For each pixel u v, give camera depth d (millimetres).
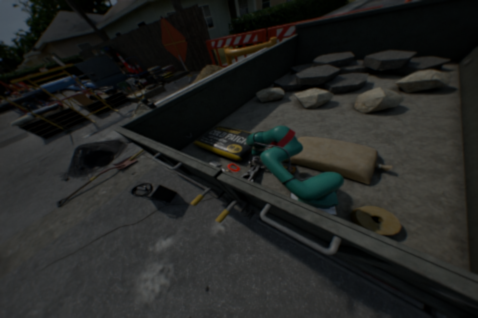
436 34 1176
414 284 379
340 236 241
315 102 1117
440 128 790
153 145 566
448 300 340
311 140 808
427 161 675
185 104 975
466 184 571
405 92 1068
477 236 449
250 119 1255
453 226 496
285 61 1699
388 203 585
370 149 695
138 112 2725
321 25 1465
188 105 996
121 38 6003
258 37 3232
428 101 961
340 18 1350
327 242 505
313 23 1470
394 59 1156
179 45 4048
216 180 425
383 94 893
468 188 556
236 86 1270
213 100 1147
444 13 1083
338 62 1419
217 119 1293
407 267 200
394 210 564
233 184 357
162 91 4471
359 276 479
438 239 480
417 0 1089
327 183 420
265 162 502
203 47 4406
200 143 1041
